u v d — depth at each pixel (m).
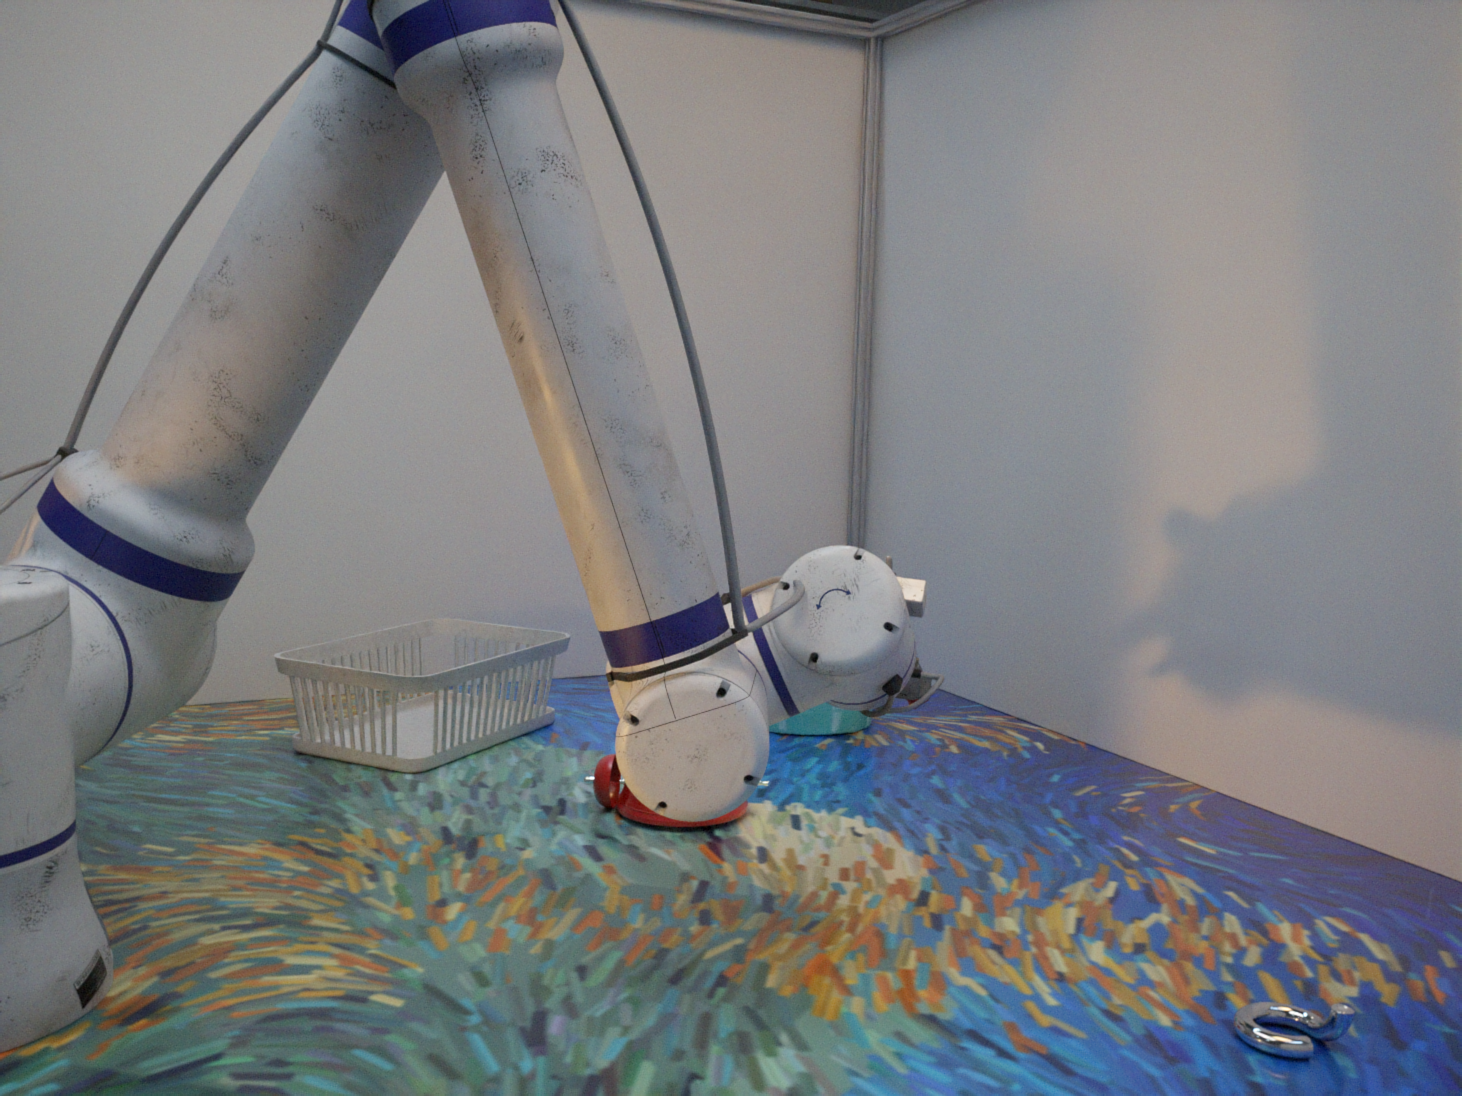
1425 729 1.250
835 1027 0.913
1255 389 1.418
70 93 1.602
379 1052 0.863
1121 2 1.582
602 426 0.879
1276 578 1.399
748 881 1.176
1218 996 0.976
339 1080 0.827
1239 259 1.433
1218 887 1.192
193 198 1.036
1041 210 1.720
